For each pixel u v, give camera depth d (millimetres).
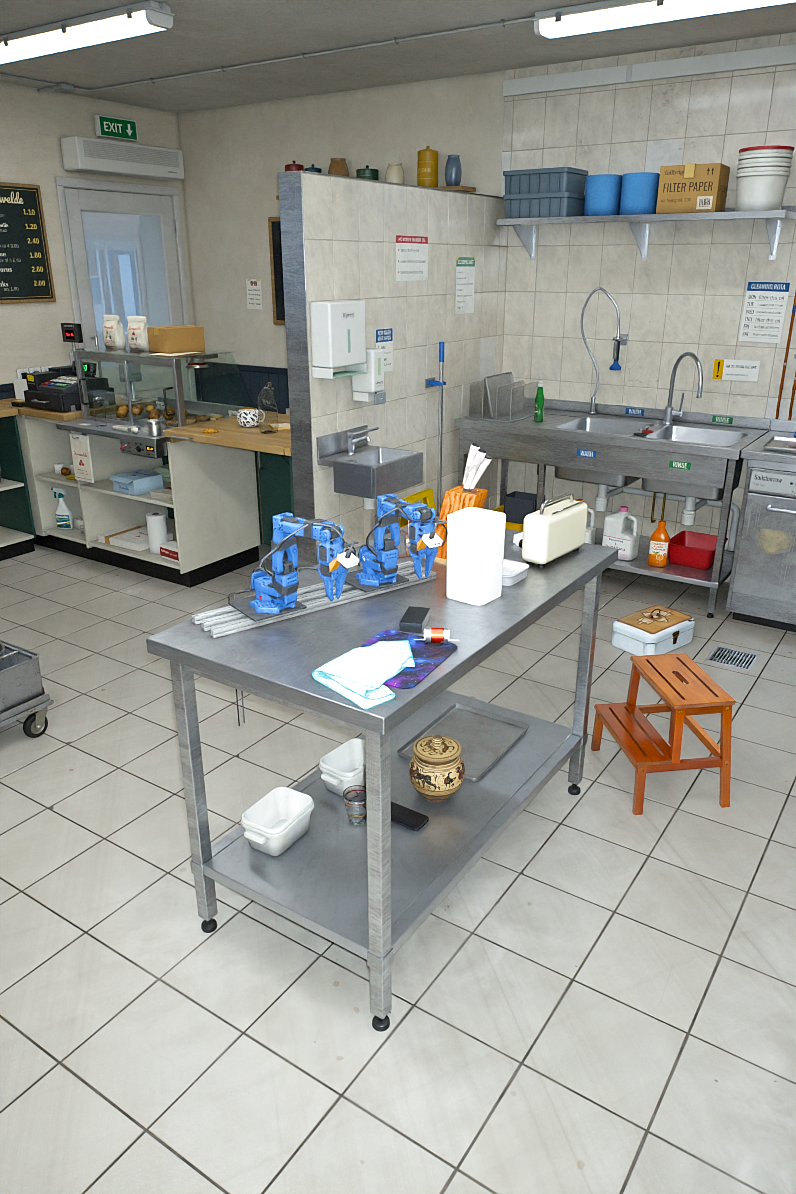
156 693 3685
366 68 4745
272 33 4025
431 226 4399
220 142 6028
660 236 4603
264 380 6489
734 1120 1849
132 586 4907
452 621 2131
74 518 5491
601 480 4599
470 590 2222
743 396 4620
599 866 2628
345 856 2302
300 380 3874
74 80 5059
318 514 4112
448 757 2462
